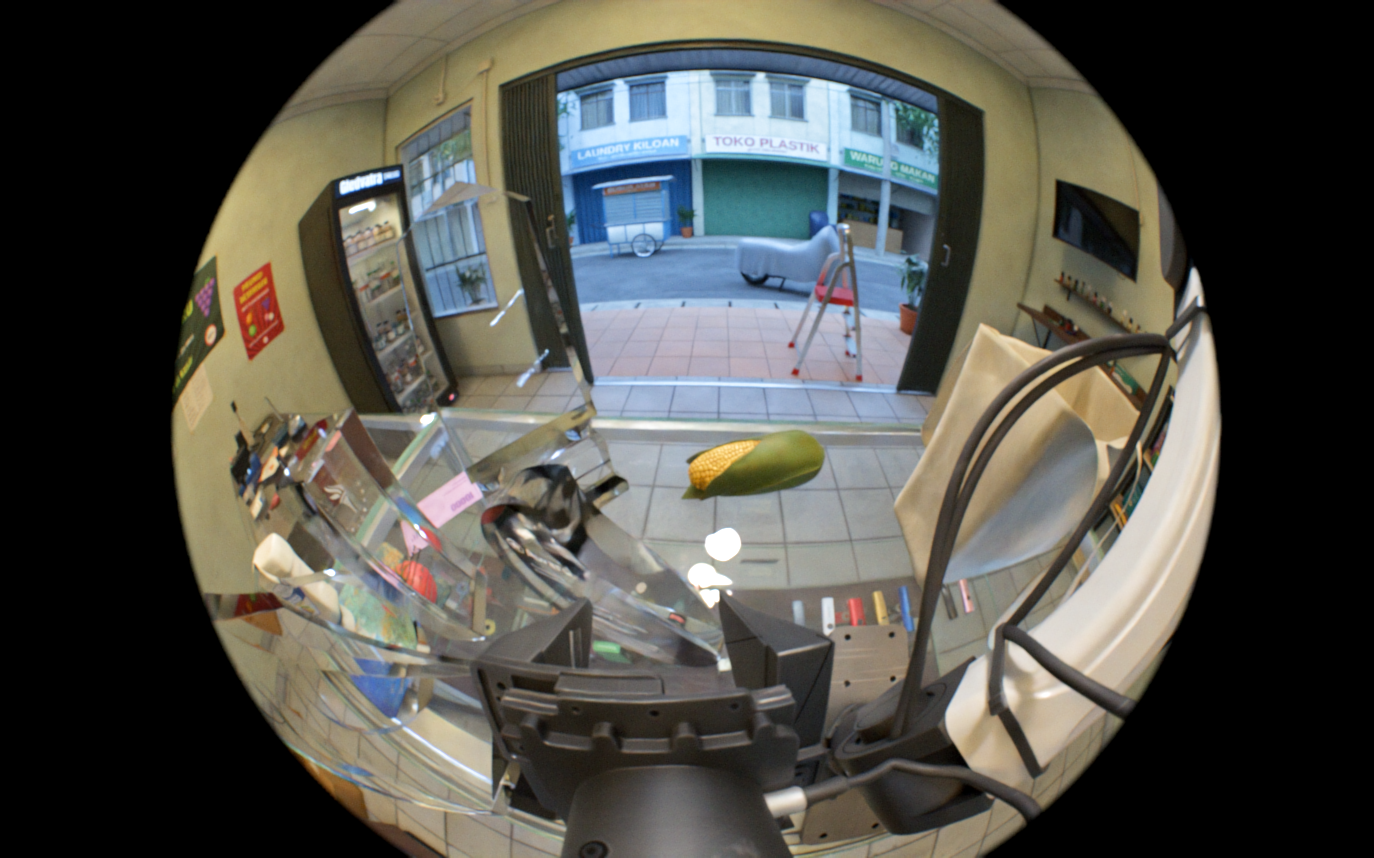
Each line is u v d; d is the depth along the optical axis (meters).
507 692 0.059
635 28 0.711
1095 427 0.158
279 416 0.476
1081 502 0.156
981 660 0.071
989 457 0.078
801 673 0.080
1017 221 1.096
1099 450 0.084
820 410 2.005
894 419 1.915
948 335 1.813
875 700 0.112
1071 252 0.794
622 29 0.709
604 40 0.759
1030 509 0.163
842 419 1.929
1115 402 0.121
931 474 0.239
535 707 0.056
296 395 0.854
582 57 0.850
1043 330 1.280
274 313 0.545
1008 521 0.167
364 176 0.657
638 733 0.056
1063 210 0.616
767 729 0.055
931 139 5.455
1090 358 0.051
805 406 2.042
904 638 0.188
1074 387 0.179
